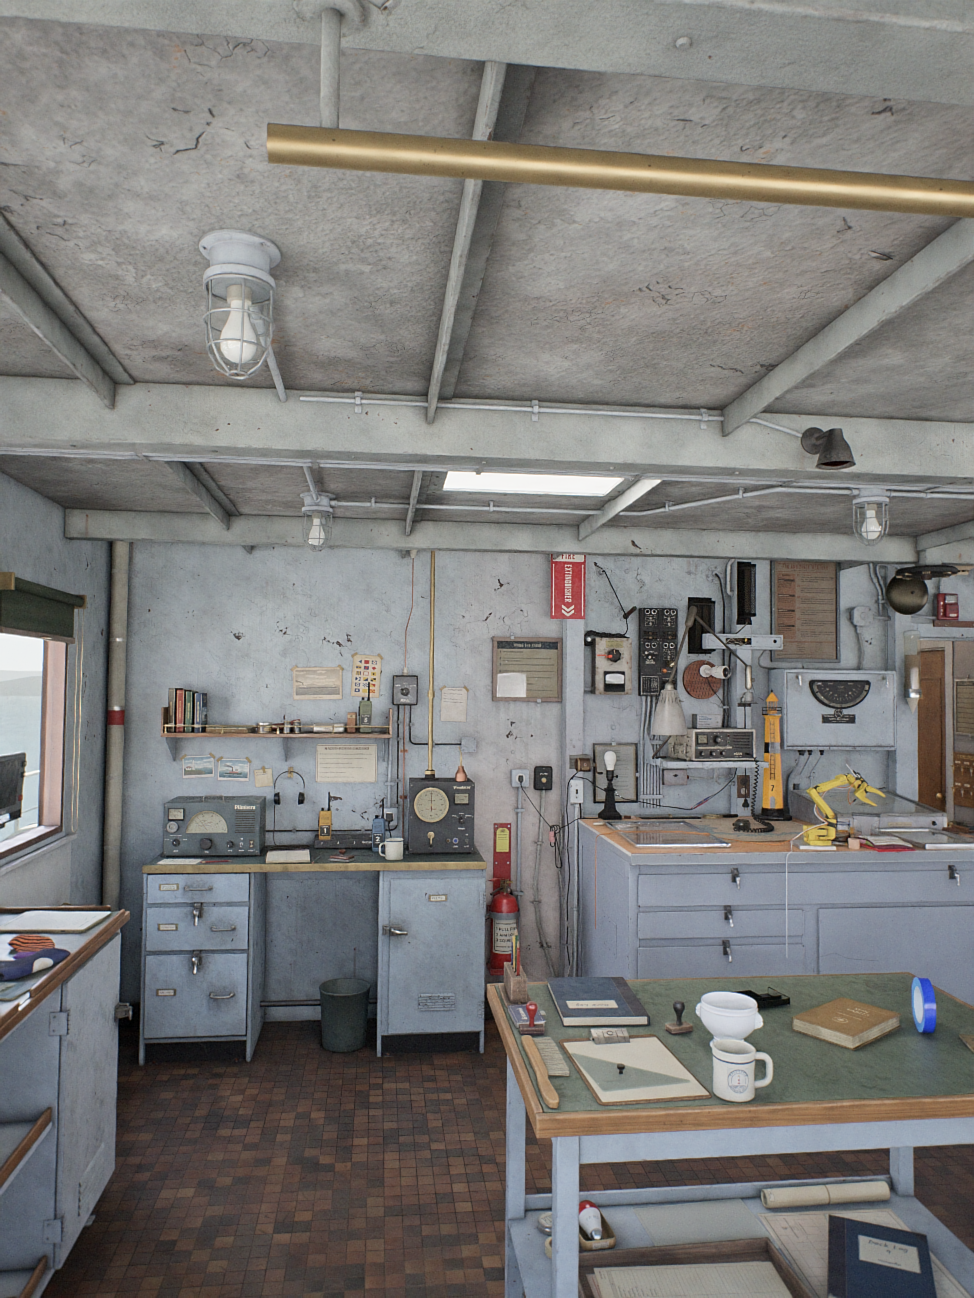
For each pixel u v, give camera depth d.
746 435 2.320
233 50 1.024
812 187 0.795
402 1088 3.677
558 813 4.601
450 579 4.581
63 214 1.387
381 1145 3.218
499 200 1.316
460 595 4.584
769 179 0.789
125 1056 3.962
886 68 0.829
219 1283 2.466
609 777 4.476
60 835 3.694
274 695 4.456
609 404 2.280
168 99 1.111
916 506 3.484
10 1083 2.366
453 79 1.069
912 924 3.684
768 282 1.590
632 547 3.987
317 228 1.420
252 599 4.461
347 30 0.781
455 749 4.551
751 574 4.603
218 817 4.106
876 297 1.597
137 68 1.056
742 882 3.612
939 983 3.688
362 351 1.939
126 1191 2.908
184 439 2.153
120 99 1.112
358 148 0.748
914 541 4.146
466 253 1.353
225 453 2.230
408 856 4.163
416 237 1.445
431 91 1.091
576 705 4.531
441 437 2.227
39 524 3.437
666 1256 2.117
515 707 4.595
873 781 4.807
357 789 4.487
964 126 1.147
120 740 4.288
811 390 2.157
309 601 4.494
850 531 4.042
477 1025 4.027
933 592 4.888
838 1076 1.831
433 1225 2.743
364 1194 2.906
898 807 4.326
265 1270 2.523
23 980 2.246
